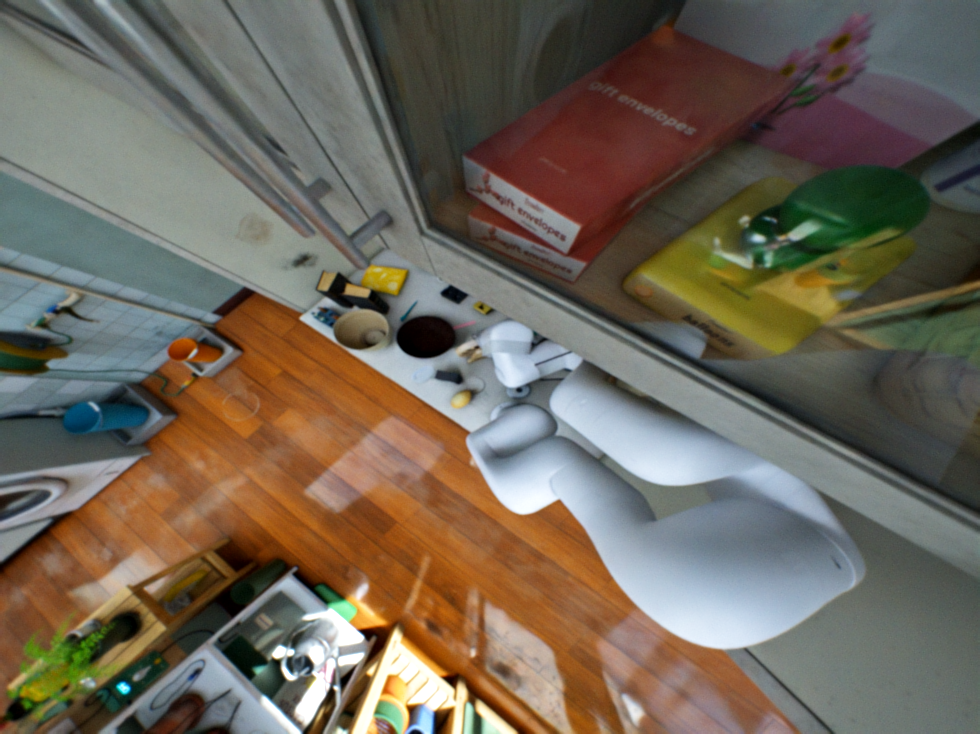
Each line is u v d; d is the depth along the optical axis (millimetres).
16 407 1416
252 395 1715
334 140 120
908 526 142
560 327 166
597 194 134
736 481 238
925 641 173
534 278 150
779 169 195
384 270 829
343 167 138
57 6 77
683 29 170
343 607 1412
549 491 328
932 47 134
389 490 1539
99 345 1470
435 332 799
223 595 1457
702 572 164
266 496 1582
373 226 158
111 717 821
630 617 1336
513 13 140
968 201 173
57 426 1500
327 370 1712
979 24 124
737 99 140
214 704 961
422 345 794
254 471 1617
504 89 171
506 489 335
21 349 1166
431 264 196
